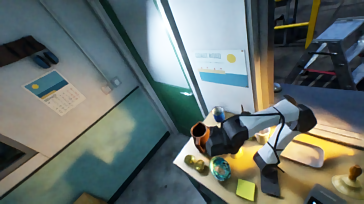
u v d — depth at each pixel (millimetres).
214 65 953
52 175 1495
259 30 737
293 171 780
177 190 1829
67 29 1356
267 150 690
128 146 1991
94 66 1540
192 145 1082
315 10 2455
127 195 2014
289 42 3167
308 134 880
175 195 1798
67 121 1479
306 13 3739
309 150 821
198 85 1261
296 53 2849
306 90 1064
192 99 1496
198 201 1673
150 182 2023
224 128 579
